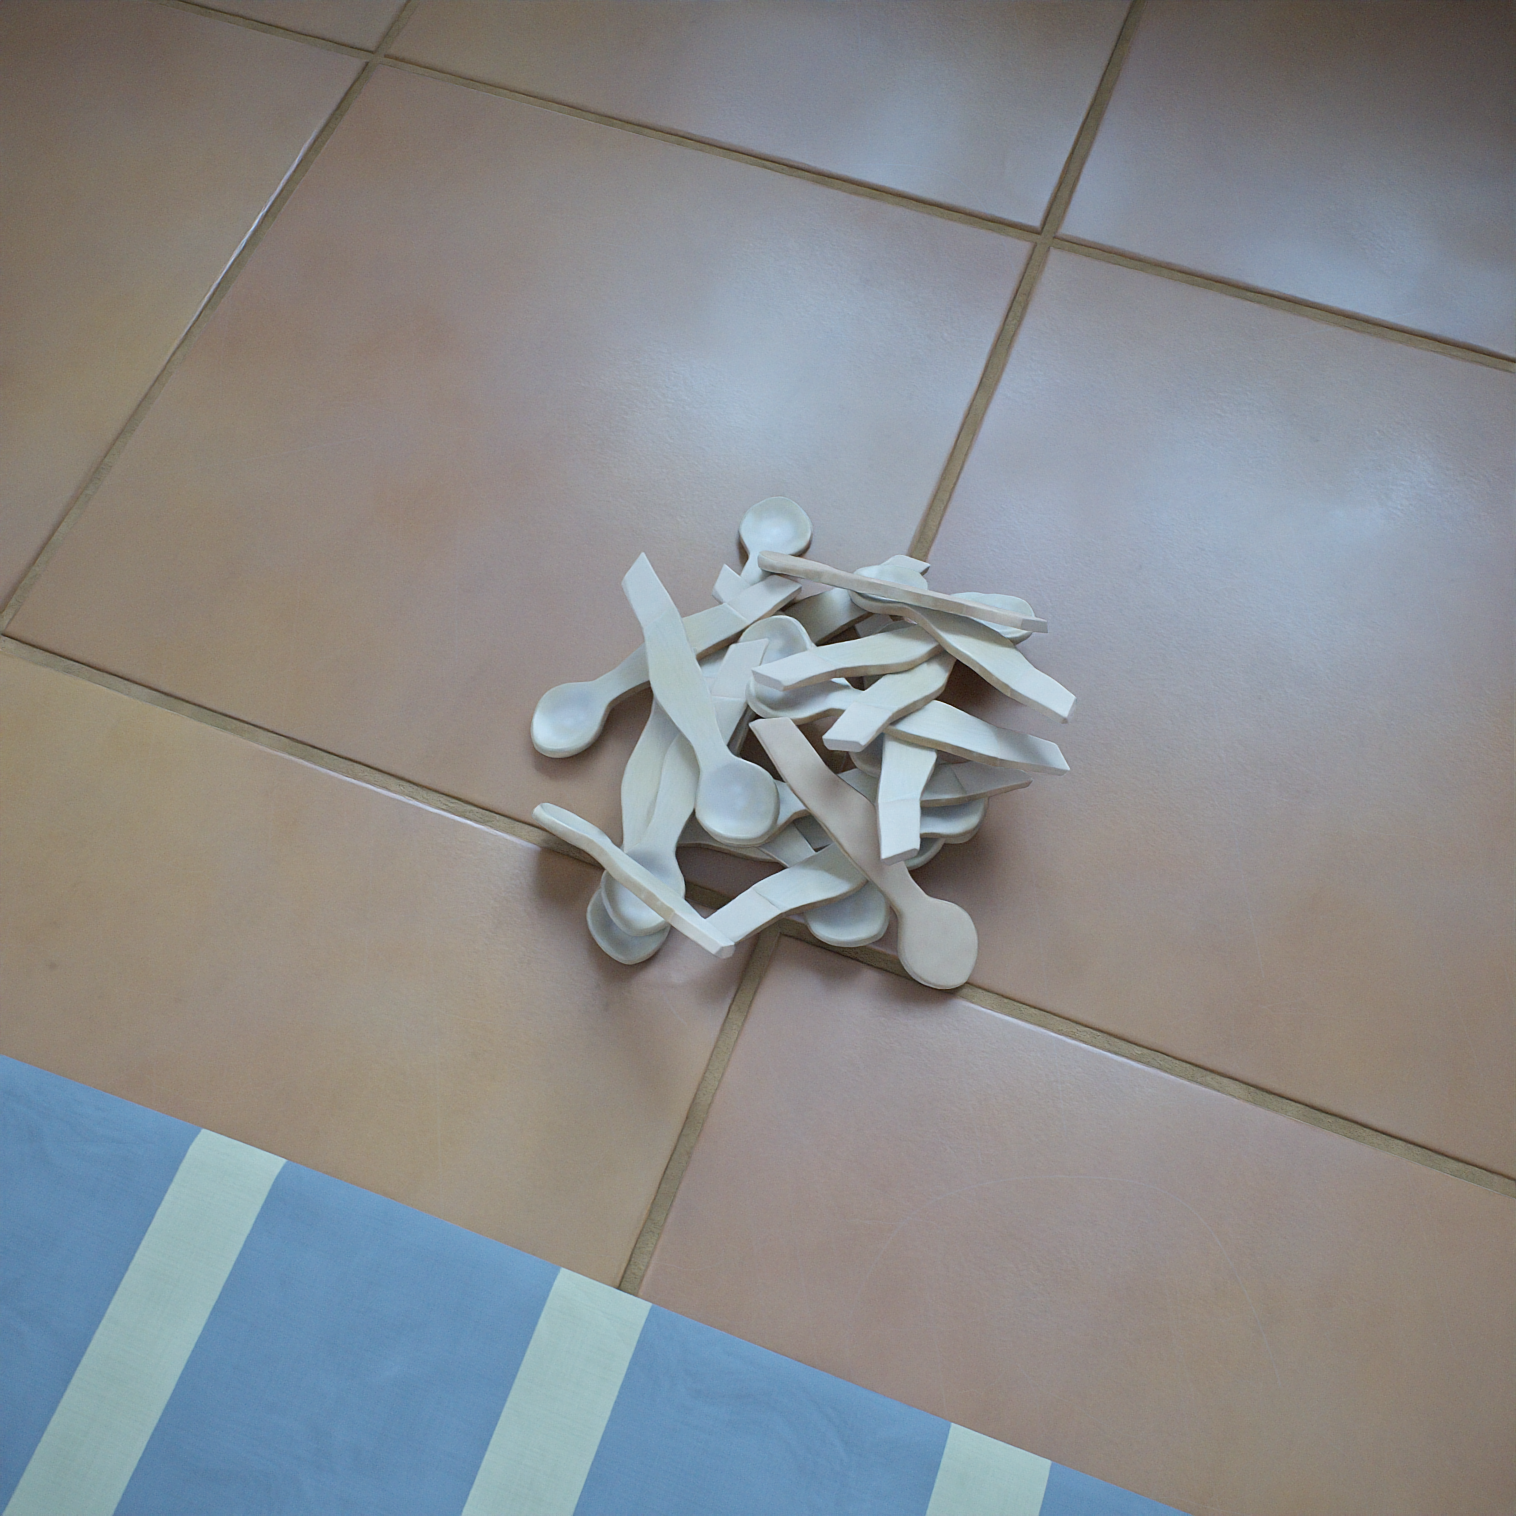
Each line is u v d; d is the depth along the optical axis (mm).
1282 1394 540
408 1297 556
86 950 619
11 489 713
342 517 702
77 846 638
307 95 812
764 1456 532
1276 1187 569
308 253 767
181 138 802
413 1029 602
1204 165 776
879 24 823
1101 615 671
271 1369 547
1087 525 690
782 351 735
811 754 589
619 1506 527
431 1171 579
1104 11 823
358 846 635
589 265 760
